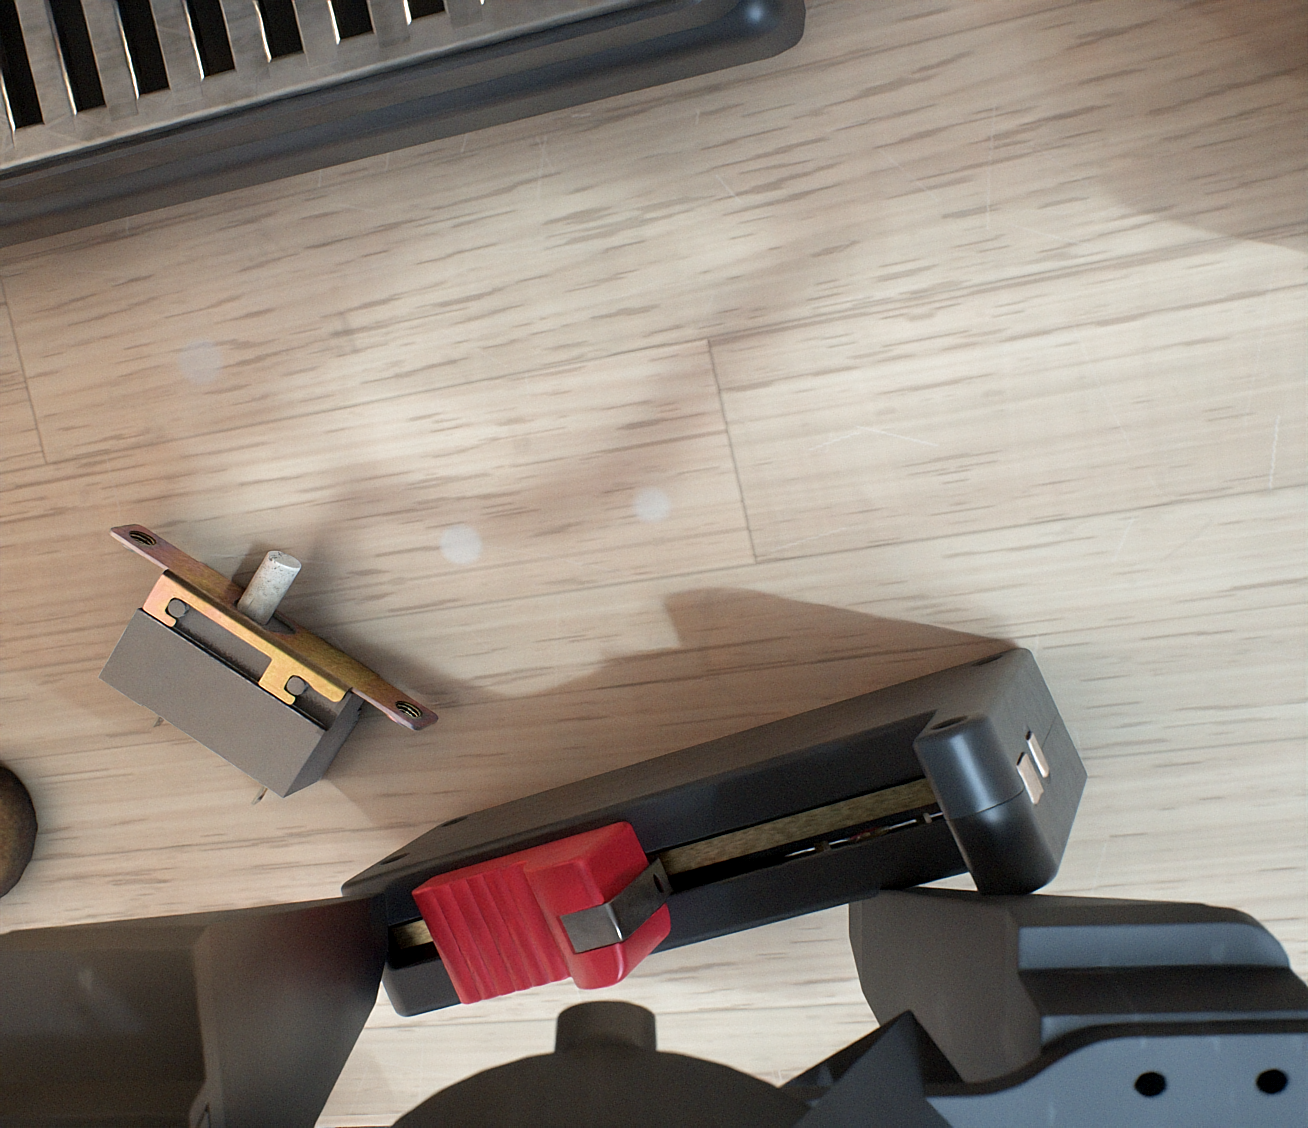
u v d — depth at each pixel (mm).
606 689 290
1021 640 267
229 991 195
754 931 288
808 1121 143
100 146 253
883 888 237
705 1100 152
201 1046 185
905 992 228
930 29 258
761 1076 291
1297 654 254
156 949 183
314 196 295
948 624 270
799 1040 288
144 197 278
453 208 287
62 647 325
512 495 291
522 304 285
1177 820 263
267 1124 206
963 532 267
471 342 289
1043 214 256
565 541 289
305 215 296
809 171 267
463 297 288
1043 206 256
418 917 272
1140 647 261
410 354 293
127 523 316
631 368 281
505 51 232
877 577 272
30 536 324
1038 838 214
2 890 332
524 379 287
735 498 278
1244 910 261
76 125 251
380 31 234
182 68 244
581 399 284
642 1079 154
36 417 319
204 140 252
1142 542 259
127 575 318
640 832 247
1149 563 259
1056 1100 171
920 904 219
